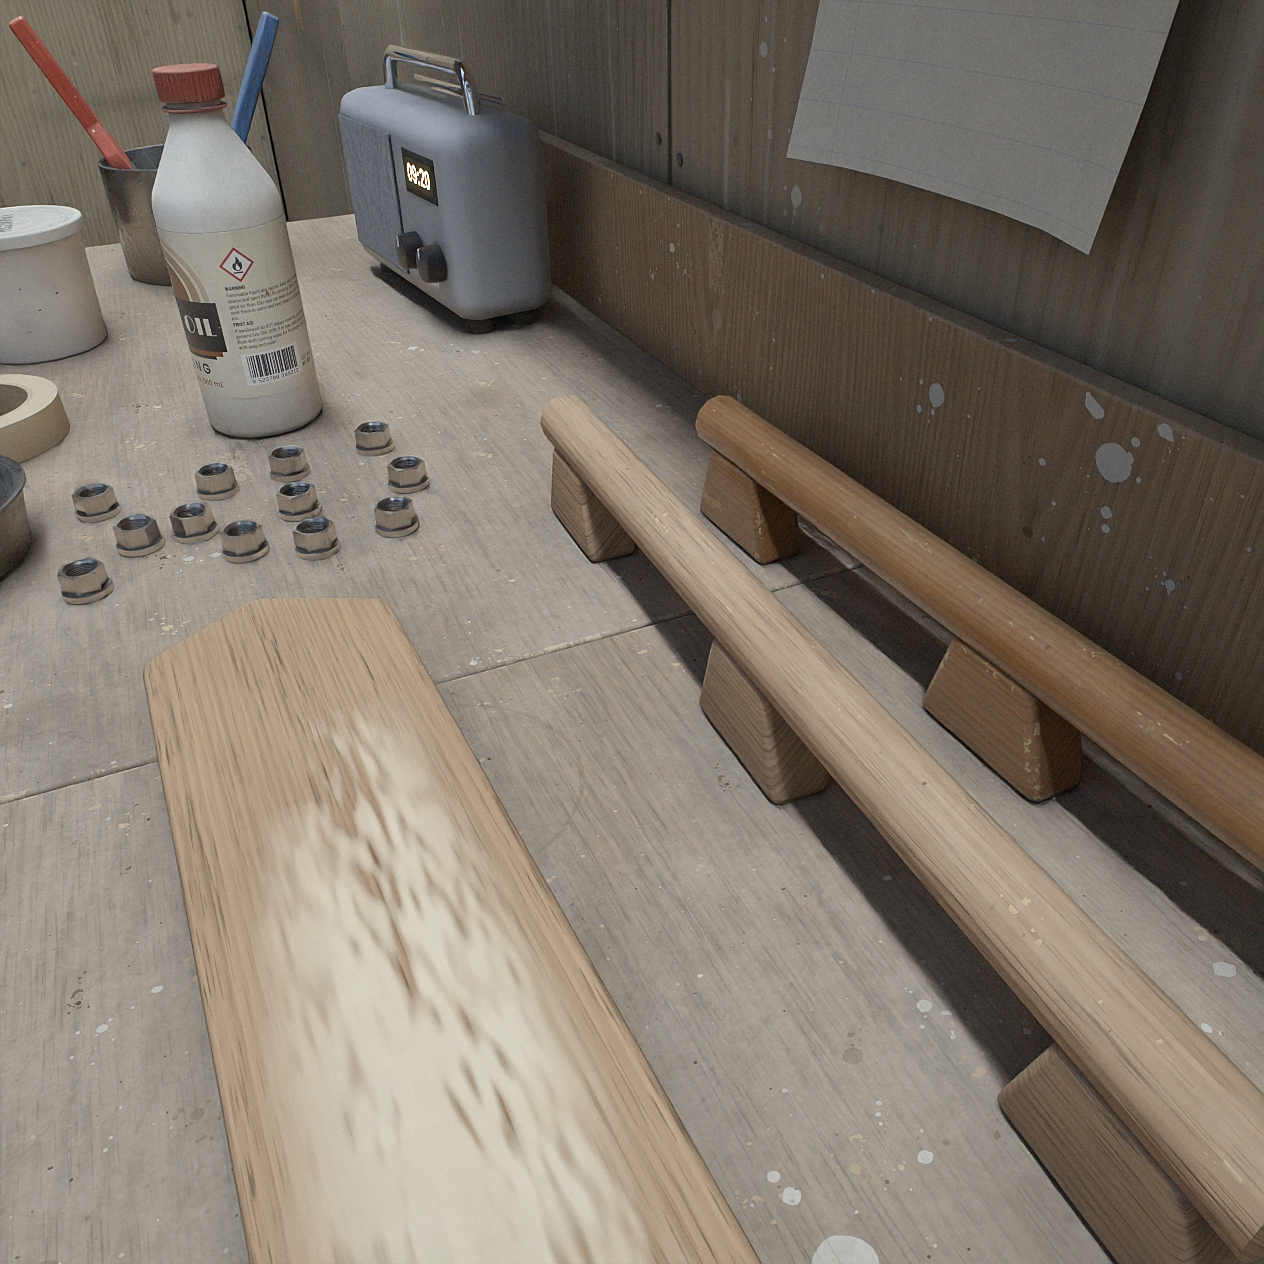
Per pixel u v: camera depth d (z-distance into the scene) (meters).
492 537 0.573
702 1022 0.322
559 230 0.903
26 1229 0.276
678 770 0.415
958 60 0.444
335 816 0.374
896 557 0.430
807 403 0.609
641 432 0.681
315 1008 0.308
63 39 2.343
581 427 0.531
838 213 0.571
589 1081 0.287
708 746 0.426
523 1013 0.304
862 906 0.357
